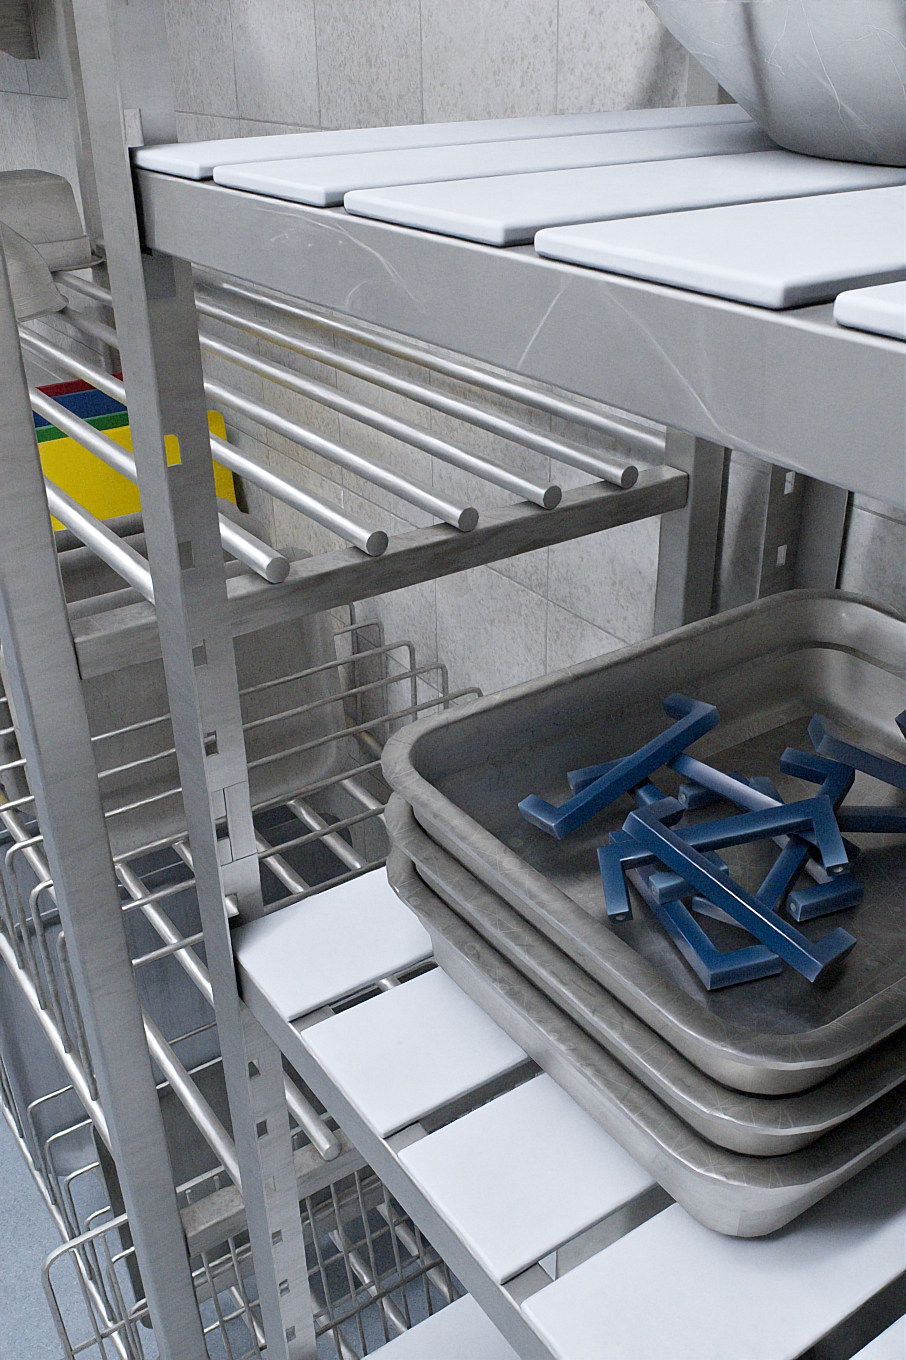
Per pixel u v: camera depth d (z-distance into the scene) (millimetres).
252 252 400
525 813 622
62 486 1416
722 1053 407
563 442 854
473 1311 914
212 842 600
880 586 784
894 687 693
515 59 925
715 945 547
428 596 1267
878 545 776
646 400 266
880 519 769
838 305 217
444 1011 600
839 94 359
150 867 1627
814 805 549
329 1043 582
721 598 908
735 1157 441
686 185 345
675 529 869
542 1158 522
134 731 1178
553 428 1016
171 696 588
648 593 976
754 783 619
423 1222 524
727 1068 427
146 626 653
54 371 2064
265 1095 734
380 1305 1233
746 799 587
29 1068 1409
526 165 393
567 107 894
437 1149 527
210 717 609
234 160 424
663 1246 483
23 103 1874
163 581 550
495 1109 546
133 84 474
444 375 1127
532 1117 541
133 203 460
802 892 559
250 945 644
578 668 639
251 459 830
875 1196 502
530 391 971
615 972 440
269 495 1523
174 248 451
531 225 295
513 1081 999
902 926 556
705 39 380
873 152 376
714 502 863
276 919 662
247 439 1530
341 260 355
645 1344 447
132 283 480
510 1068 571
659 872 575
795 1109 421
